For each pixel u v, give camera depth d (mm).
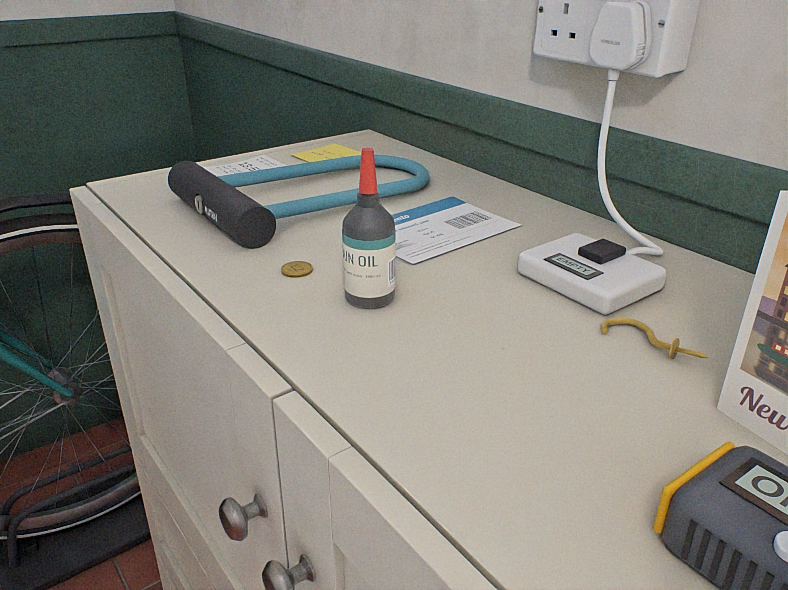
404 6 889
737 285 592
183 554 892
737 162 592
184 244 663
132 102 1524
